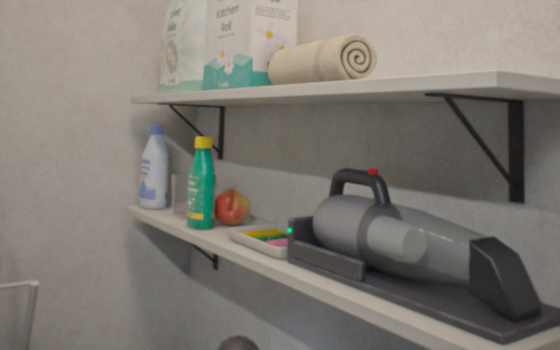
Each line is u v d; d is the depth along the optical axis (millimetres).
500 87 593
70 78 1481
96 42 1528
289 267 898
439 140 926
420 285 775
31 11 1435
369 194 1051
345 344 1068
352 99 941
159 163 1447
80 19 1507
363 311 721
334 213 884
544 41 789
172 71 1406
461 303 700
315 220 919
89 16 1522
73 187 1466
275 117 1336
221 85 1161
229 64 1139
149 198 1436
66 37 1482
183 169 1654
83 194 1480
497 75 591
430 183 934
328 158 1159
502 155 828
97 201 1500
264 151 1363
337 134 1142
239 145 1465
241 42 1103
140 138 1583
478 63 876
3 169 1372
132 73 1582
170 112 1642
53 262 1424
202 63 1304
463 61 900
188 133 1672
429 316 678
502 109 834
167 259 1605
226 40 1159
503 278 656
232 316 1418
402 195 982
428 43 964
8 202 1373
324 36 1207
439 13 950
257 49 1078
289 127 1285
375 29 1077
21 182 1394
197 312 1576
